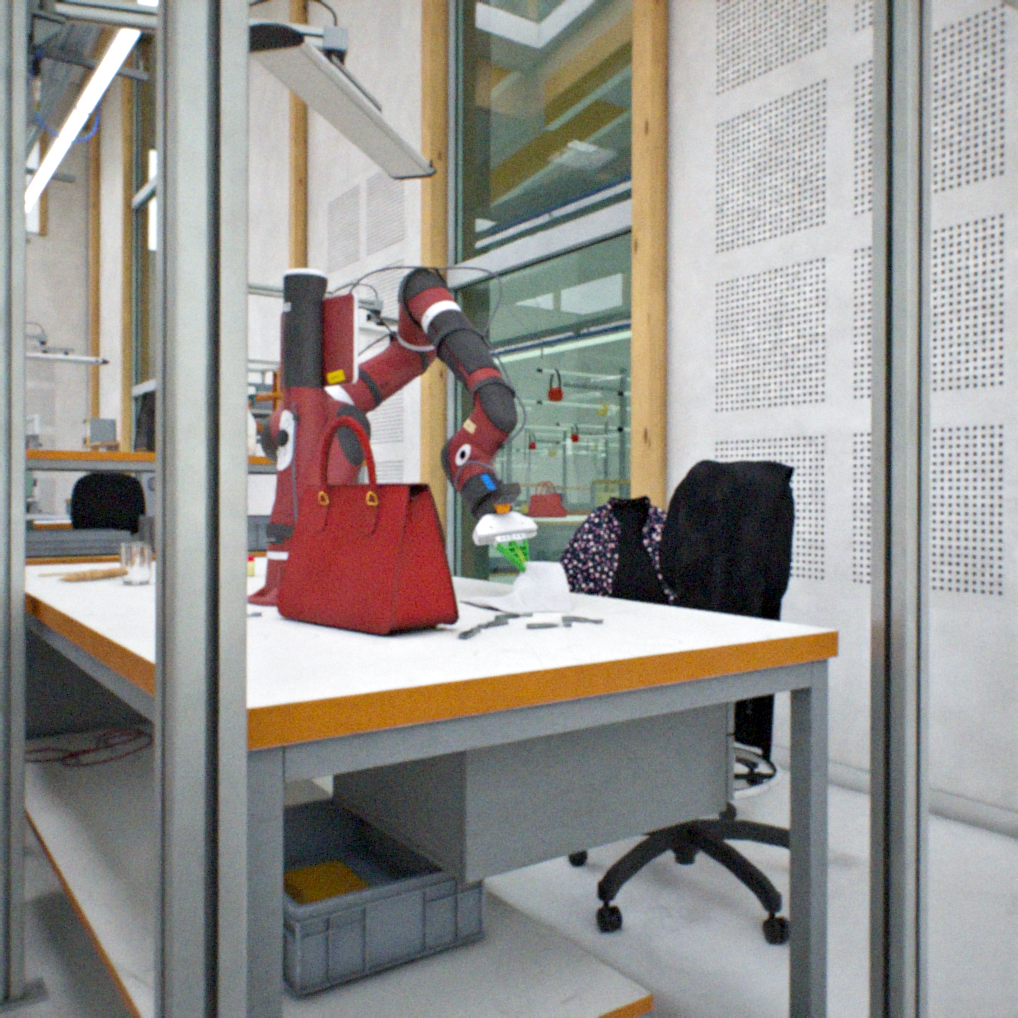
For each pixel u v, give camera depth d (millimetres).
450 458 1843
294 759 899
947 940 2015
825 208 3146
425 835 1312
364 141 2139
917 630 1354
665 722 1437
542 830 1299
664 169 3745
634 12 3776
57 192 12700
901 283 1331
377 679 998
